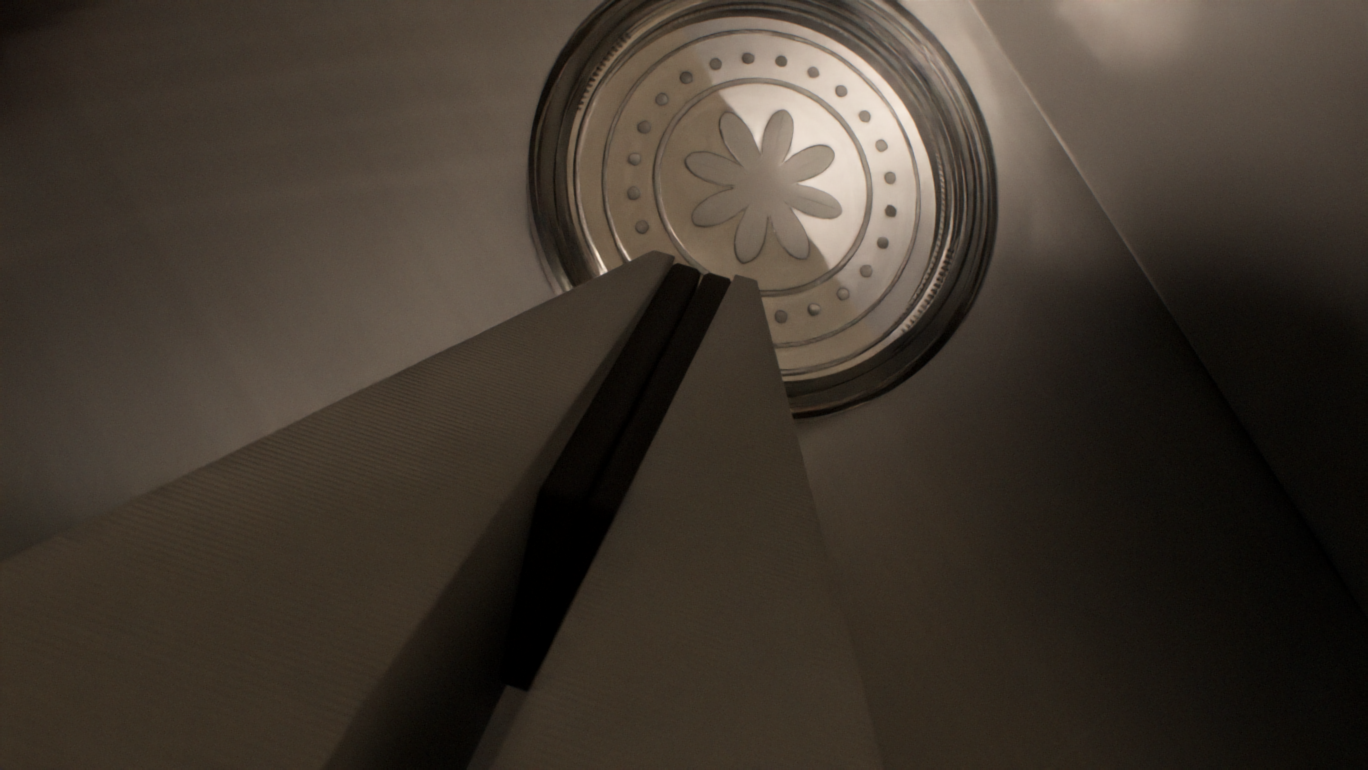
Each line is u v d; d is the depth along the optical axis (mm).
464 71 124
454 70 124
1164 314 131
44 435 112
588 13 127
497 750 113
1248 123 107
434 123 122
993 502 125
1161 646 125
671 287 82
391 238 120
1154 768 123
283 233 118
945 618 122
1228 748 124
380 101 122
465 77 124
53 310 114
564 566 59
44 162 116
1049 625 124
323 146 120
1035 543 125
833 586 51
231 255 117
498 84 124
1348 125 98
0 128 116
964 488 125
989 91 133
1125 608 125
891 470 124
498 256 121
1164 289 128
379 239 120
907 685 120
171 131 118
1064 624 124
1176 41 109
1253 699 126
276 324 117
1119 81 118
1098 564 126
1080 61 121
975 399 126
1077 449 127
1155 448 129
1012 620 123
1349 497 120
